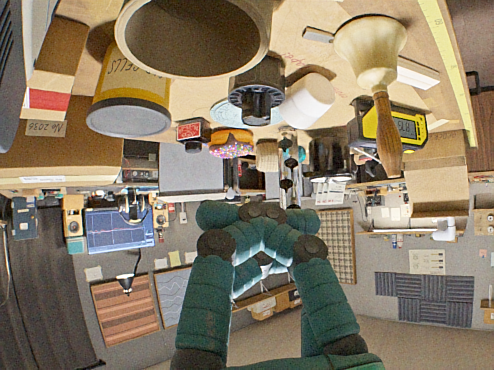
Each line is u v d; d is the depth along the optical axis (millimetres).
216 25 130
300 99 291
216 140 442
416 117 440
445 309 2664
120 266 1722
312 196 2490
